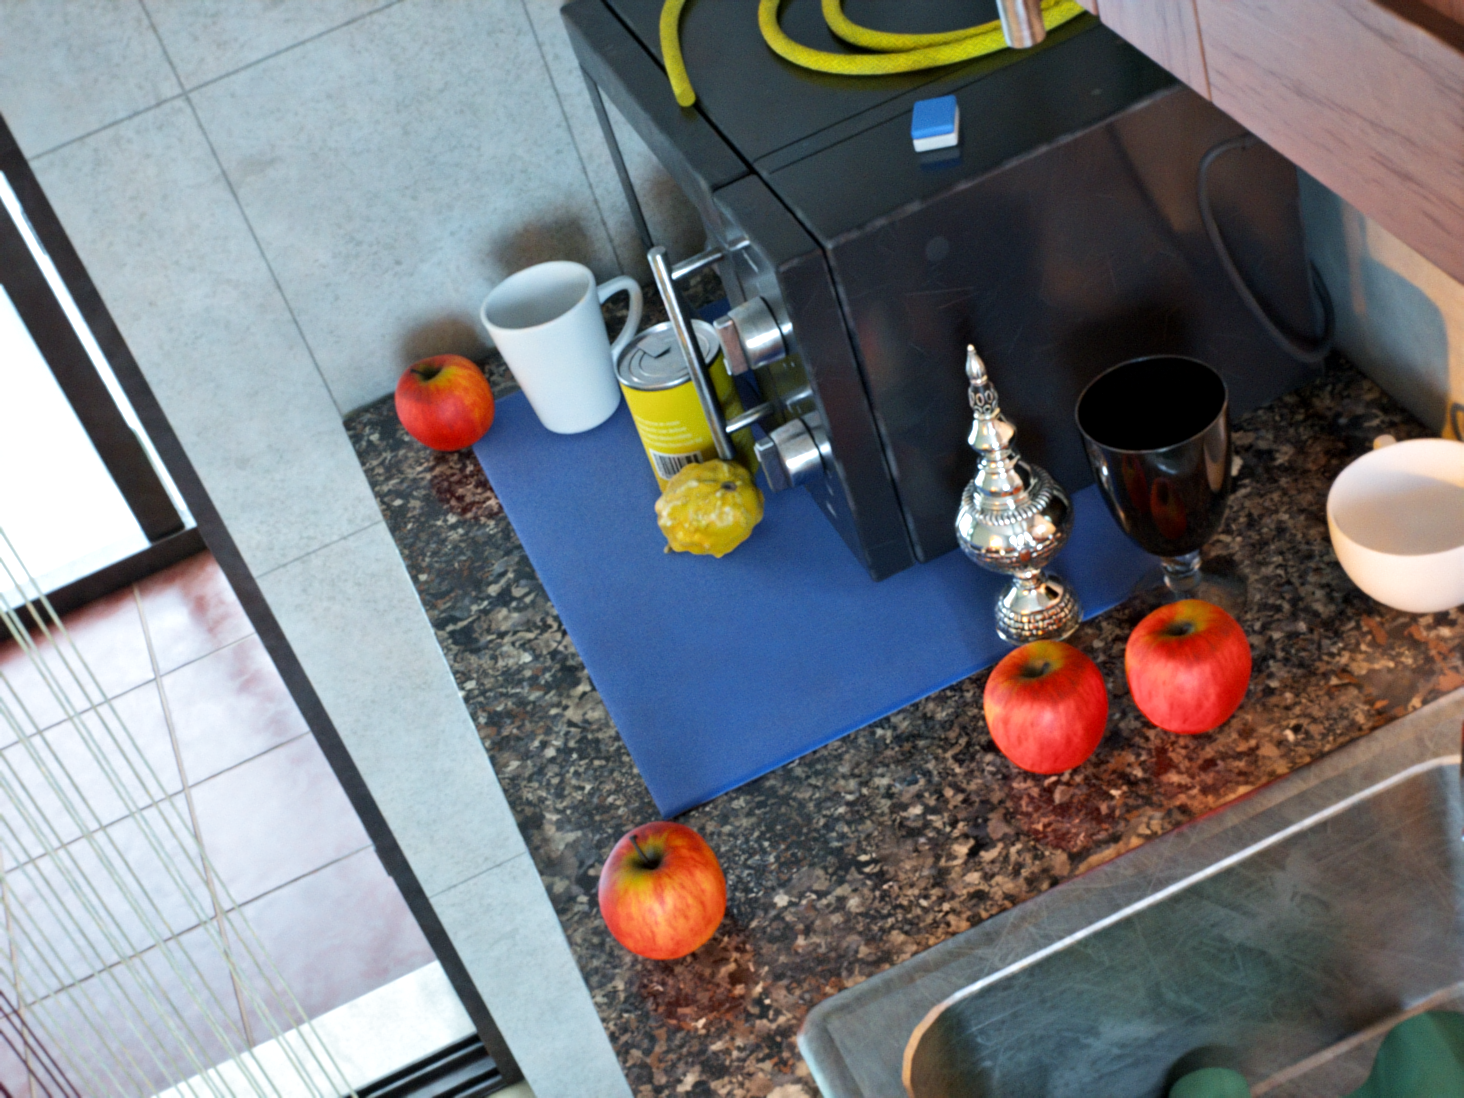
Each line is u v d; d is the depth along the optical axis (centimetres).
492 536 163.0
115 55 160.1
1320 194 144.4
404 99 169.2
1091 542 144.5
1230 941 125.2
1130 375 132.0
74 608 335.4
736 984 125.5
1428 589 127.9
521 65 170.9
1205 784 127.1
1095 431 132.4
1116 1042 126.1
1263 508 142.8
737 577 151.7
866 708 138.7
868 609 145.6
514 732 146.4
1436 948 131.0
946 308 134.8
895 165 133.9
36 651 178.8
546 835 138.5
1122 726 132.1
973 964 121.7
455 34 167.8
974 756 133.6
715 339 154.6
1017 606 138.0
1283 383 147.0
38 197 172.4
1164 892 122.0
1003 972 121.0
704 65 150.1
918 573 146.9
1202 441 125.6
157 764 302.7
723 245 141.8
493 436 172.0
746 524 150.3
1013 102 135.6
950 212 131.3
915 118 134.5
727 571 152.4
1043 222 133.9
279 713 303.7
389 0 164.8
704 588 151.8
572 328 162.4
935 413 138.6
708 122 146.0
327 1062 250.5
